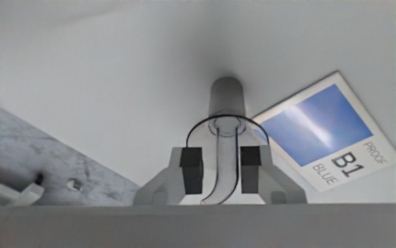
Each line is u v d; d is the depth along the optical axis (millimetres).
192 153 174
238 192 299
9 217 135
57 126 251
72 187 1793
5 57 212
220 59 208
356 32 193
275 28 193
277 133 246
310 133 245
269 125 241
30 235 128
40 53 209
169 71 215
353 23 190
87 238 125
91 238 125
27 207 140
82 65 214
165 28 195
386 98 224
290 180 153
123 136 256
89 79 221
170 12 189
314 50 202
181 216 130
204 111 237
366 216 124
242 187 172
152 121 245
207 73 215
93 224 130
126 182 1822
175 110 237
